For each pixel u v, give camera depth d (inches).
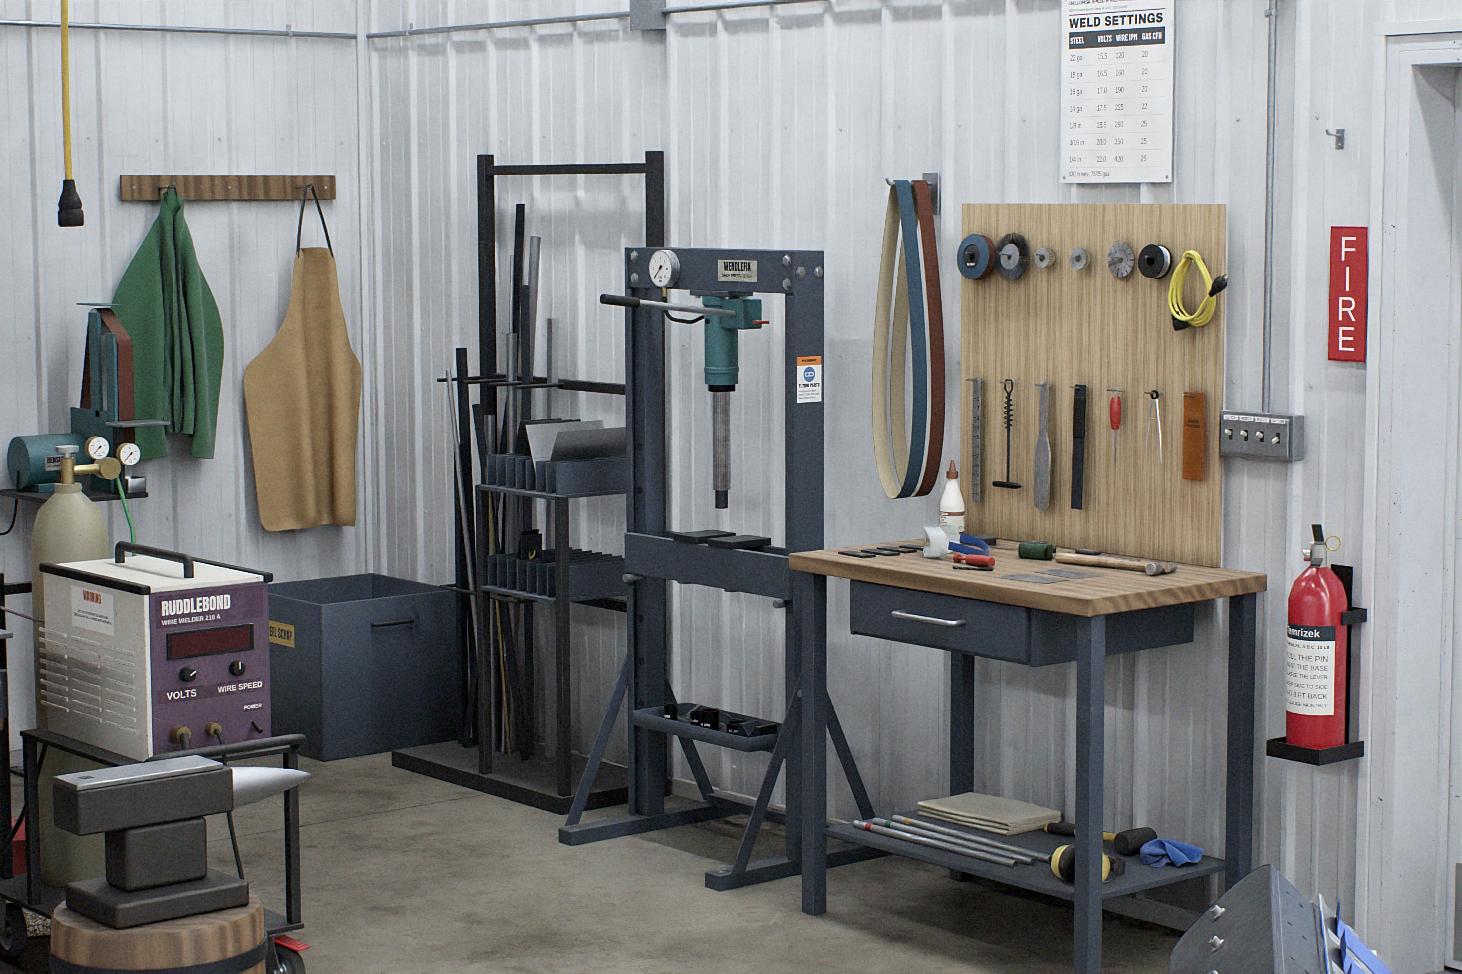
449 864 287.12
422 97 351.79
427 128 351.23
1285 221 245.90
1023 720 275.84
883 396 281.73
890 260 279.18
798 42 294.99
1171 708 260.46
